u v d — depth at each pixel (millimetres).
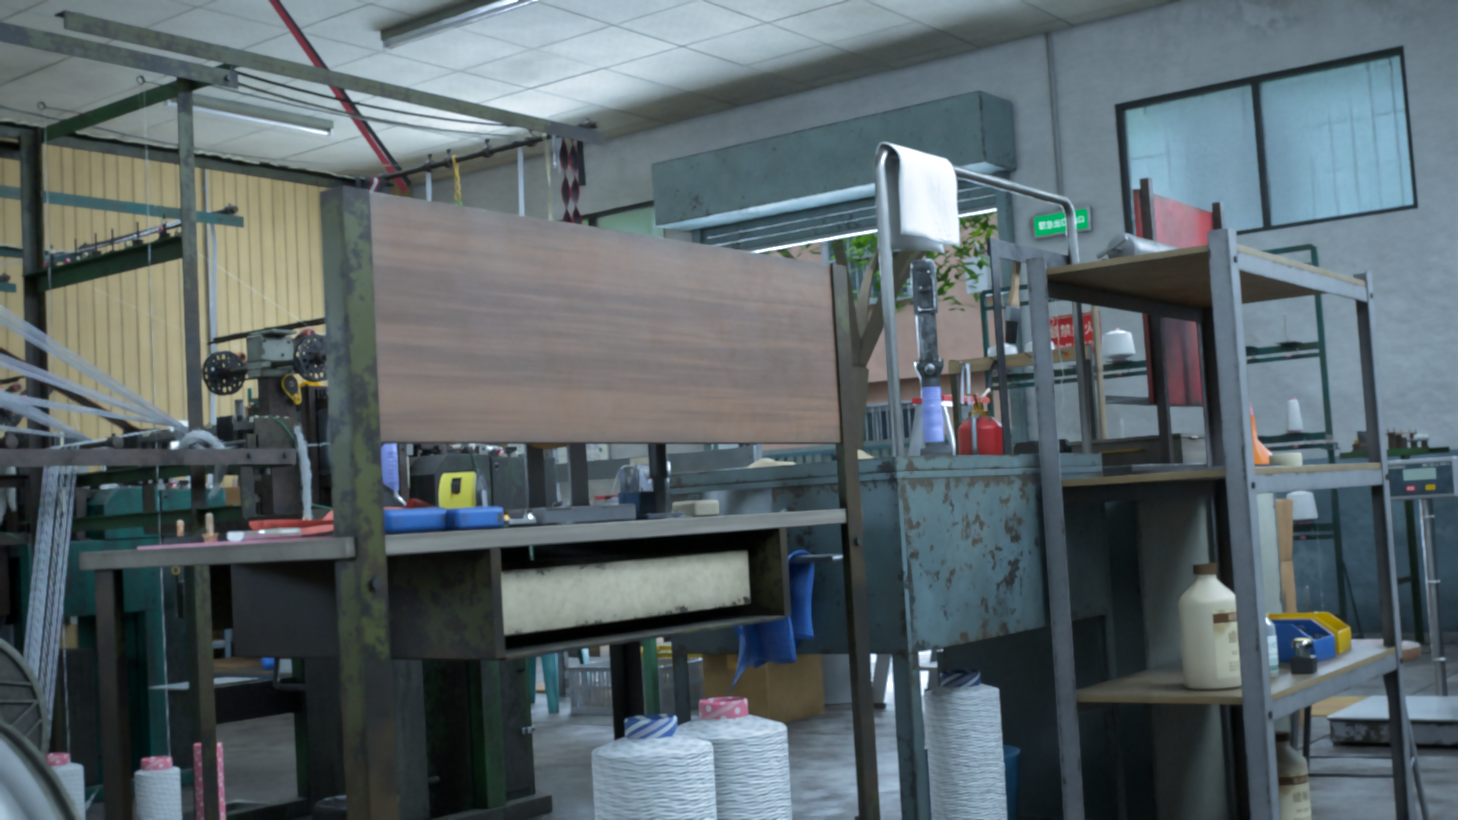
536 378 1786
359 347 1584
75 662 5243
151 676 5400
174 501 5530
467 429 1697
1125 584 3055
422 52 9188
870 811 2238
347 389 1574
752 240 10713
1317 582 8547
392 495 2086
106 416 3765
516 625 1783
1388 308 8354
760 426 2115
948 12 9019
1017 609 2645
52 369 10166
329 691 4253
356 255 1591
